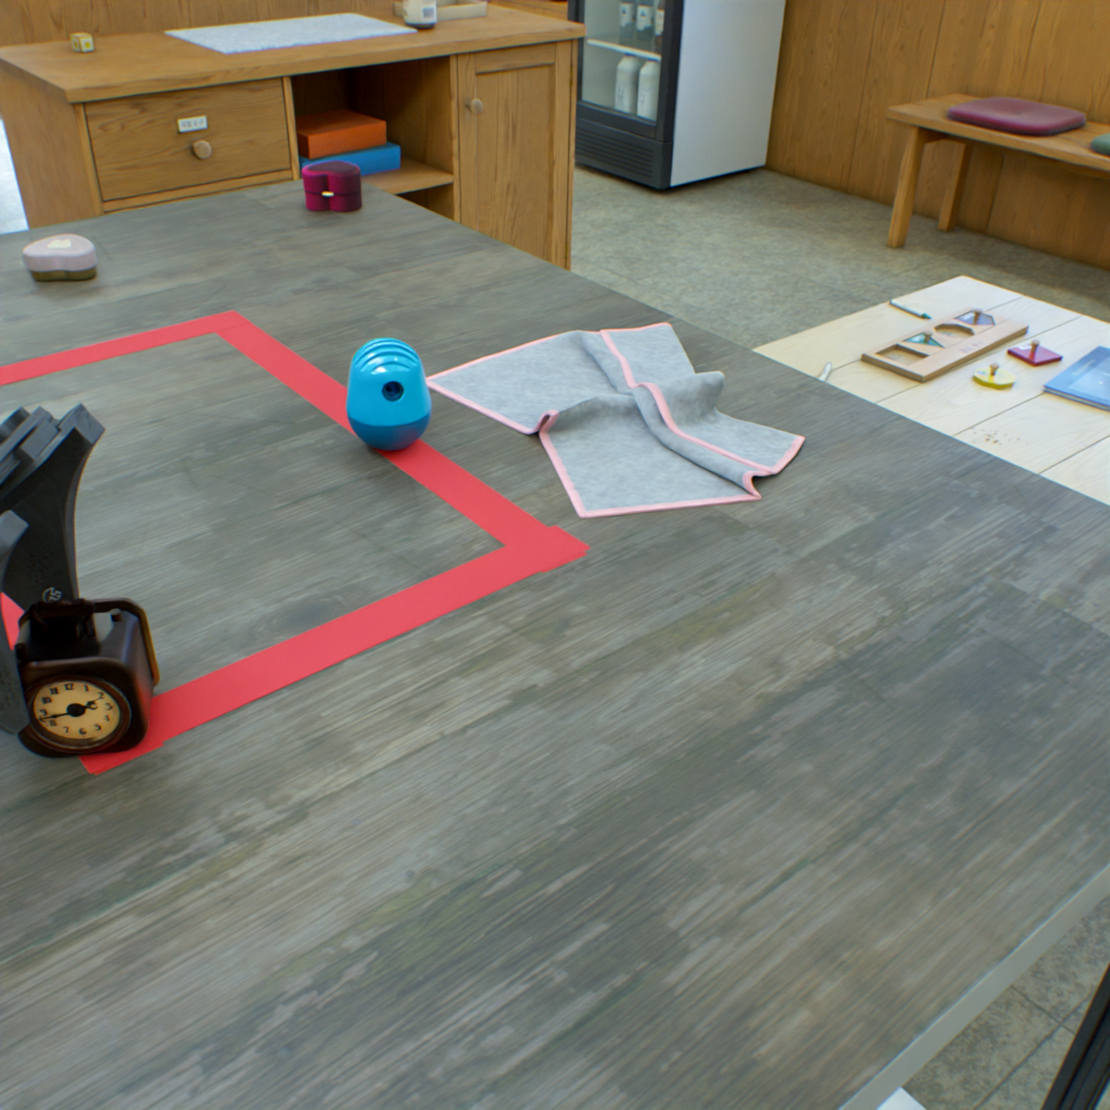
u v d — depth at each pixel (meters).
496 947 0.475
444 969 0.465
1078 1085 0.943
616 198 4.279
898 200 3.788
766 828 0.532
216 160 2.501
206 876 0.503
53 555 0.571
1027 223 3.874
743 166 4.509
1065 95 3.630
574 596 0.681
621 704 0.602
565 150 3.088
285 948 0.472
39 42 2.752
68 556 0.572
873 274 3.653
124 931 0.478
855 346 1.867
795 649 0.643
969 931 0.486
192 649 0.633
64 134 2.367
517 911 0.490
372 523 0.744
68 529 0.568
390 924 0.483
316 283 1.097
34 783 0.547
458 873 0.507
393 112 3.010
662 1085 0.425
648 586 0.691
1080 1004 1.459
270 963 0.466
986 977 0.469
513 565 0.706
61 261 1.077
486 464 0.811
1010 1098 1.352
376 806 0.539
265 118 2.527
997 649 0.646
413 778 0.554
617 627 0.657
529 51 2.876
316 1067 0.429
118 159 2.370
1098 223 3.690
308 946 0.473
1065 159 3.297
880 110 4.153
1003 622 0.667
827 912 0.492
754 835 0.528
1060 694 0.615
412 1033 0.441
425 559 0.711
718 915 0.490
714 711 0.598
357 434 0.808
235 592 0.679
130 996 0.453
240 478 0.789
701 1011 0.452
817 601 0.681
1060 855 0.521
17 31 2.755
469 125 2.864
